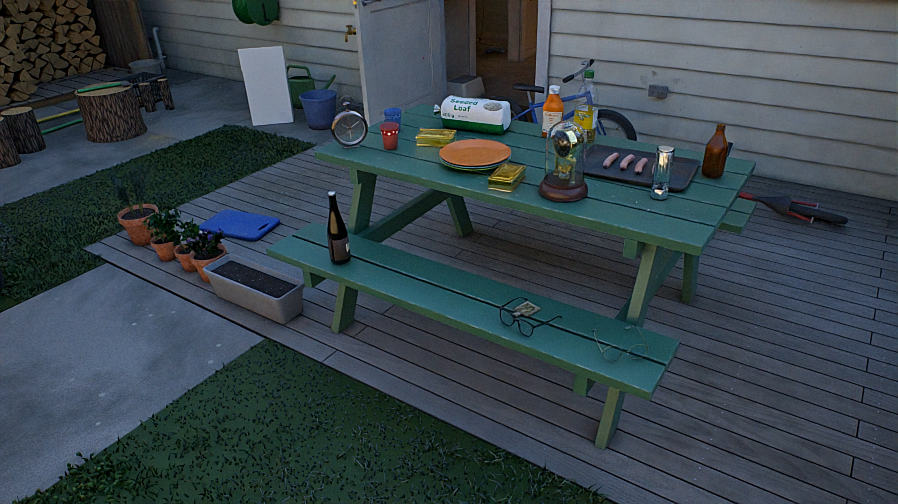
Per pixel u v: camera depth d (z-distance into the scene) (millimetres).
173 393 2338
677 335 2541
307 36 5522
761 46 3562
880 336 2493
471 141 2411
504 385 2318
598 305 2740
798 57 3492
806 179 3733
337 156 2420
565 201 1997
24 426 2215
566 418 2164
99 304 2874
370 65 4212
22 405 2308
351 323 2684
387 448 2073
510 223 3438
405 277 2185
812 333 2524
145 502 1918
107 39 6625
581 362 1765
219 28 6136
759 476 1928
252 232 3383
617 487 1909
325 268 2256
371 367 2430
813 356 2403
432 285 2136
